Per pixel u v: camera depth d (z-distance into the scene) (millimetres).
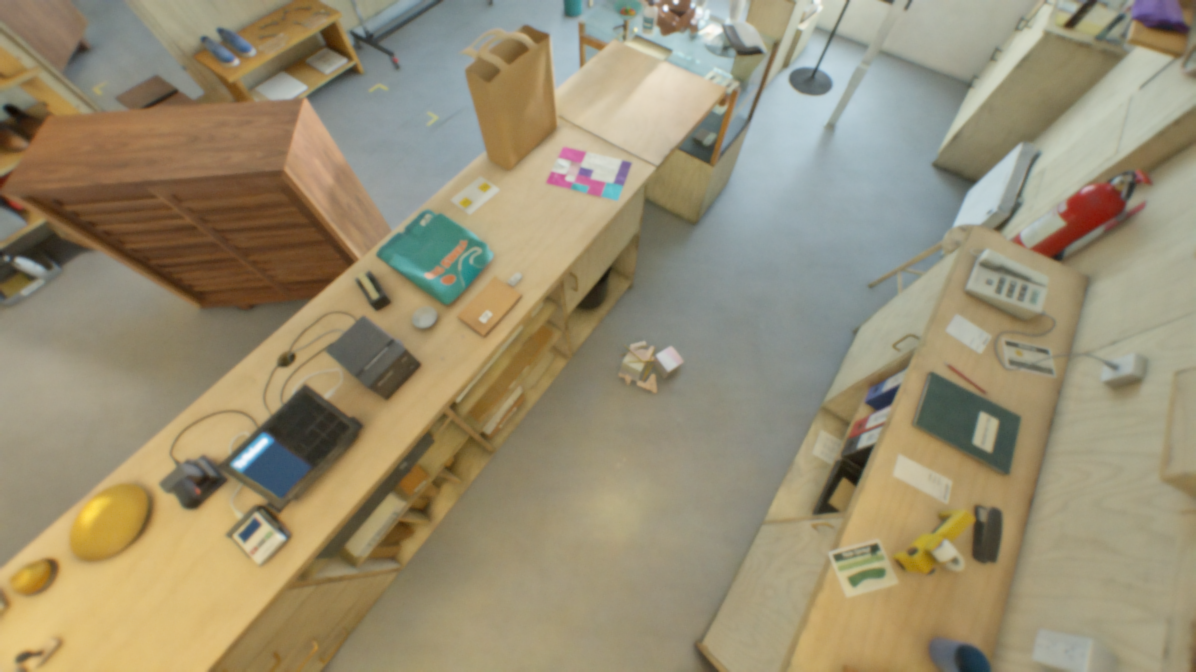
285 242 2037
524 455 2168
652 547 1985
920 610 1123
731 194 2922
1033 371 1411
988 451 1282
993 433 1305
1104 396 1227
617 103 1936
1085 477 1136
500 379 1893
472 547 1987
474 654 1811
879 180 2973
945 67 3440
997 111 2610
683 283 2612
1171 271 1268
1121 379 1186
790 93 3377
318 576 1313
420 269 1511
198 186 1684
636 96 1956
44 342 2451
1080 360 1383
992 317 1499
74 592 1112
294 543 1160
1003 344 1453
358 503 1214
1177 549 827
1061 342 1457
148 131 1745
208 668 1042
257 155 1684
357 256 2159
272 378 1367
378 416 1312
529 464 2149
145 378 2354
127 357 2409
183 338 2460
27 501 2080
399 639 1834
